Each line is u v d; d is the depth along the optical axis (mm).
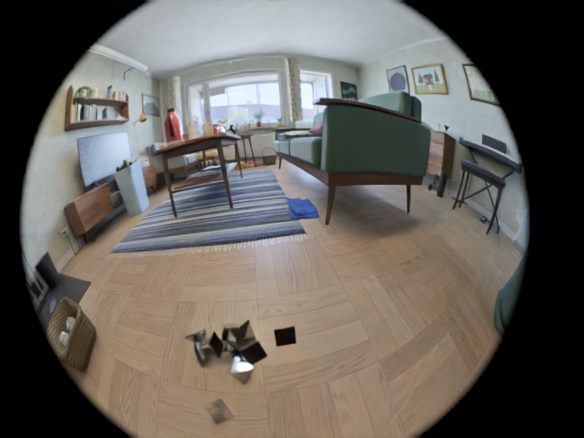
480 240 396
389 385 149
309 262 555
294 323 356
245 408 162
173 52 1089
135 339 258
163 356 243
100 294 360
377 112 466
